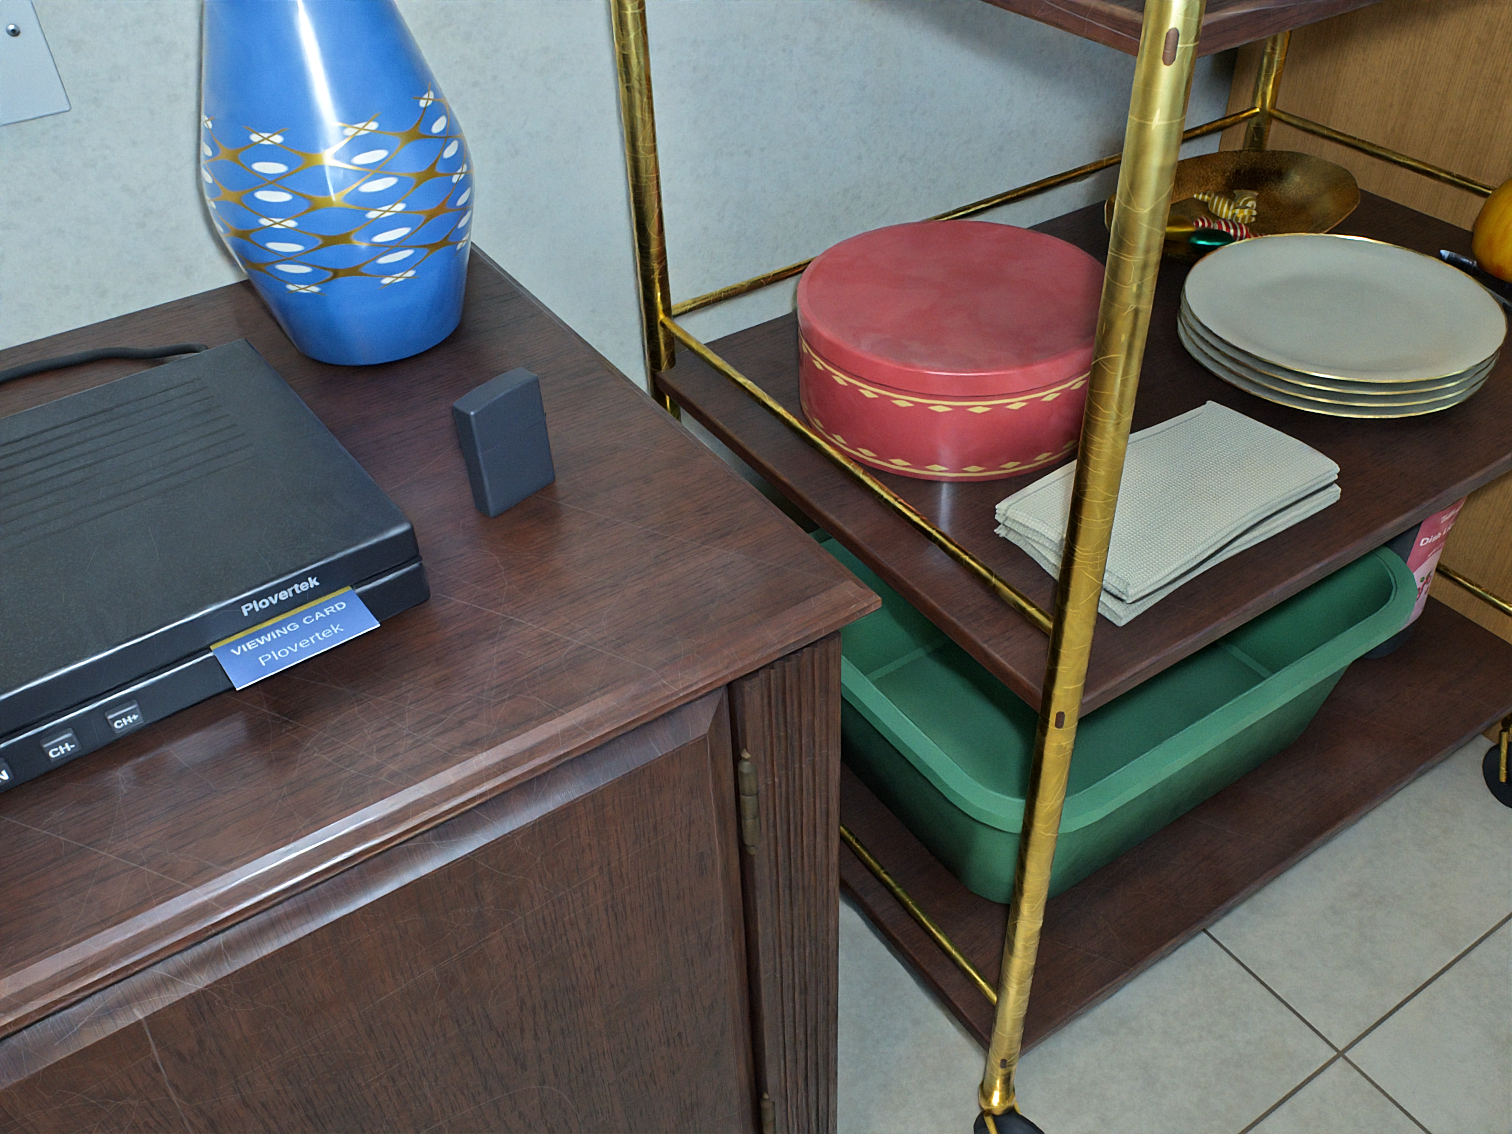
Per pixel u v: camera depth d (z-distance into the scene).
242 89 0.579
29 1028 0.428
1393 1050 0.956
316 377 0.668
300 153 0.587
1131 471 0.712
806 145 0.954
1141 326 0.482
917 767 0.818
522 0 0.780
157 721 0.476
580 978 0.579
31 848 0.440
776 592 0.529
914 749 0.815
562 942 0.557
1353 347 0.793
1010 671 0.634
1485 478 0.749
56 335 0.710
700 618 0.518
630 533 0.561
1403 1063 0.948
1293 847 0.926
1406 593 0.912
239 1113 0.499
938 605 0.670
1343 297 0.840
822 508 0.736
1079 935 0.876
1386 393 0.748
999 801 0.781
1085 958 0.863
